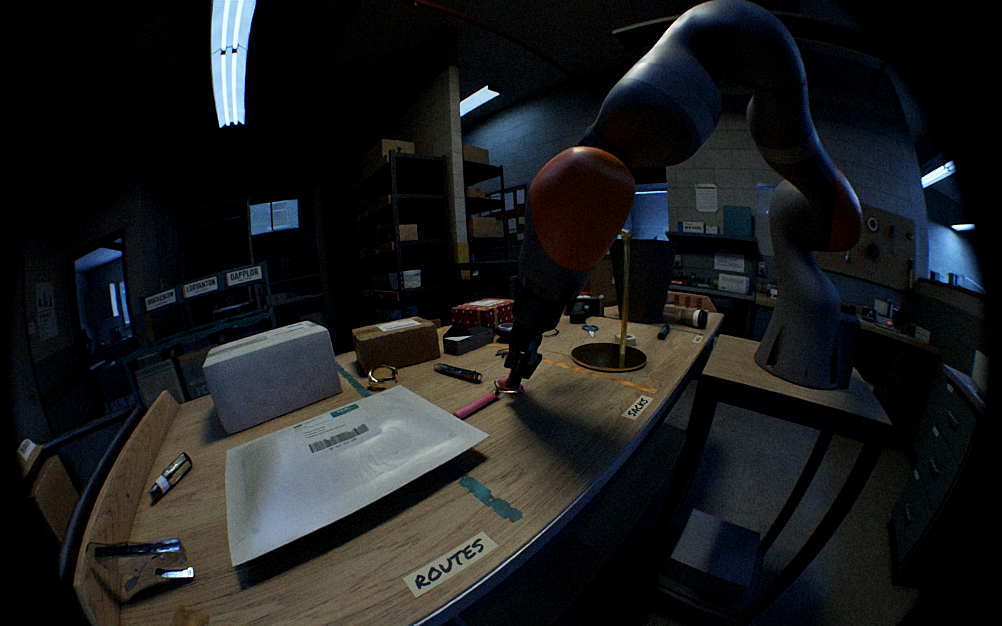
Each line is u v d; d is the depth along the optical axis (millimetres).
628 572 876
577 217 302
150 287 1571
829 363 349
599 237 319
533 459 362
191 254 3063
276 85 1449
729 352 595
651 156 293
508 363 539
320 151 3915
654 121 238
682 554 687
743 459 1316
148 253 1486
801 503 866
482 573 212
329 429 321
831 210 259
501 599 670
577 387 549
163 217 1788
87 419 857
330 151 4044
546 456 366
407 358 701
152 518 171
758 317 1627
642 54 1821
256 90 1629
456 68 1803
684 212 2342
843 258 1246
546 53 2074
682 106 212
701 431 525
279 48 999
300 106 1950
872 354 1124
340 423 337
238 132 2250
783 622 403
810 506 819
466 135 4176
